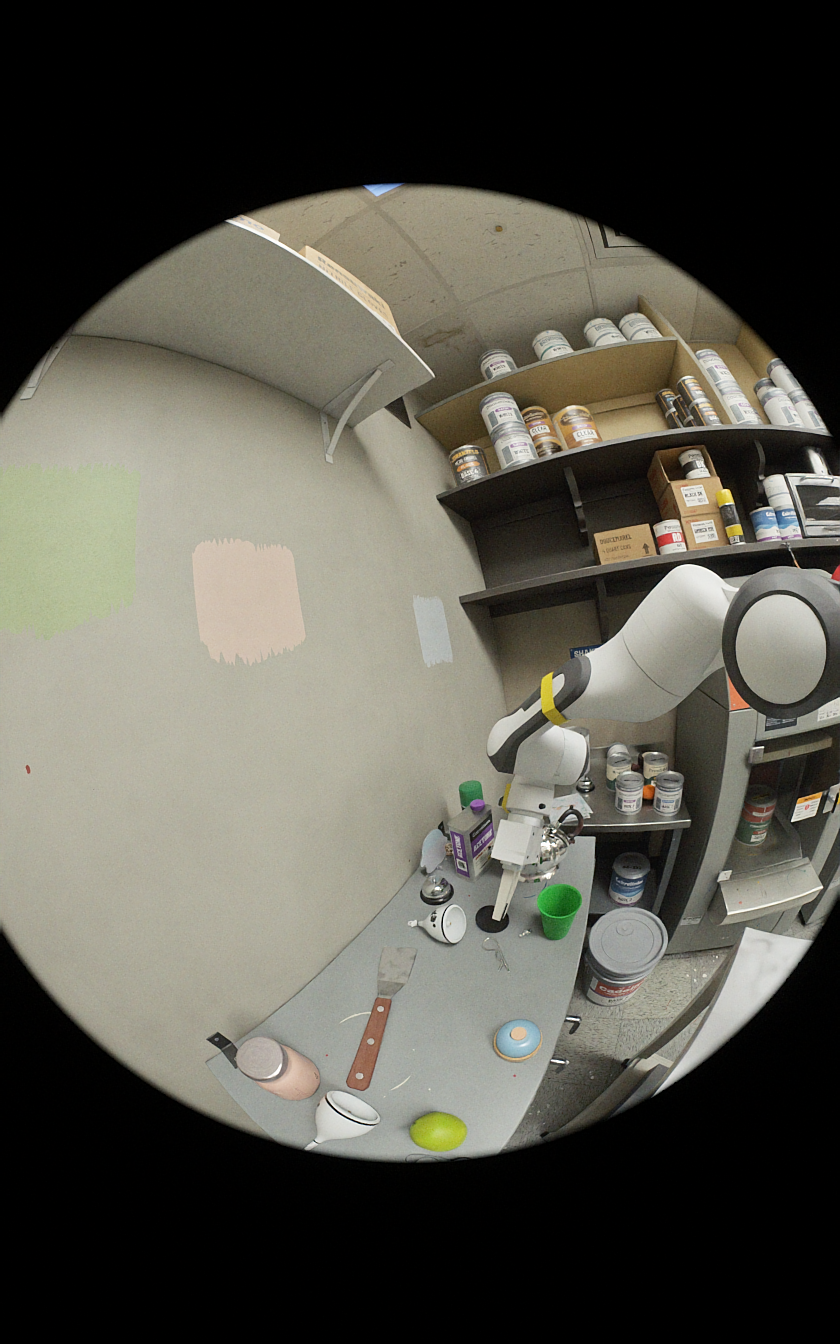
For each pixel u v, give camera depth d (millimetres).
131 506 257
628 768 930
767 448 388
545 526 1238
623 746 1108
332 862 496
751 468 489
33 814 128
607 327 507
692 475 628
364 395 558
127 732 257
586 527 1034
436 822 825
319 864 470
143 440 249
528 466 885
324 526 583
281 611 482
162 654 308
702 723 701
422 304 615
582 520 1004
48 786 155
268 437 454
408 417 996
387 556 769
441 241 299
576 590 1210
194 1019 176
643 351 500
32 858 107
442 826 845
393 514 819
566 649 1303
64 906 118
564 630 1293
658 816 720
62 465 150
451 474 1328
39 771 148
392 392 564
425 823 776
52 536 165
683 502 665
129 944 168
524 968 344
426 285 516
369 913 544
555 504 1170
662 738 1087
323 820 499
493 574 1432
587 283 378
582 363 670
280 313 257
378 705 675
